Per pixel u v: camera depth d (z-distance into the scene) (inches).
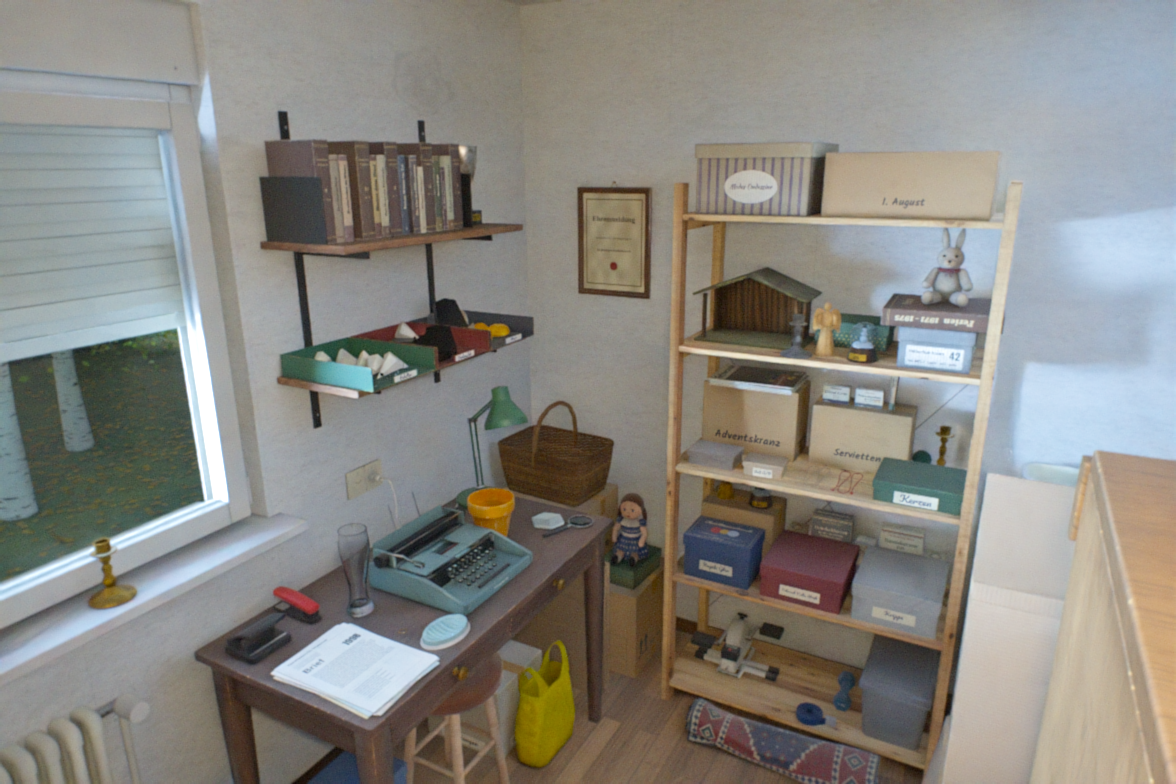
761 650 114.97
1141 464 20.32
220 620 80.04
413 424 102.84
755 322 100.56
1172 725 10.93
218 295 75.25
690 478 117.63
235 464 79.51
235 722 73.41
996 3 84.41
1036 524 62.69
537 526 95.46
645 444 119.92
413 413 102.55
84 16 62.33
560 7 108.51
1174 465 20.24
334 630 73.99
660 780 95.00
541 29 110.72
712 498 108.45
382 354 87.50
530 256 121.28
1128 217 83.61
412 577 78.55
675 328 93.98
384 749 64.82
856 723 99.89
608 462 117.08
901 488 86.78
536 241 120.07
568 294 119.72
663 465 119.33
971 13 85.73
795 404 97.72
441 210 89.00
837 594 93.70
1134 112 81.11
